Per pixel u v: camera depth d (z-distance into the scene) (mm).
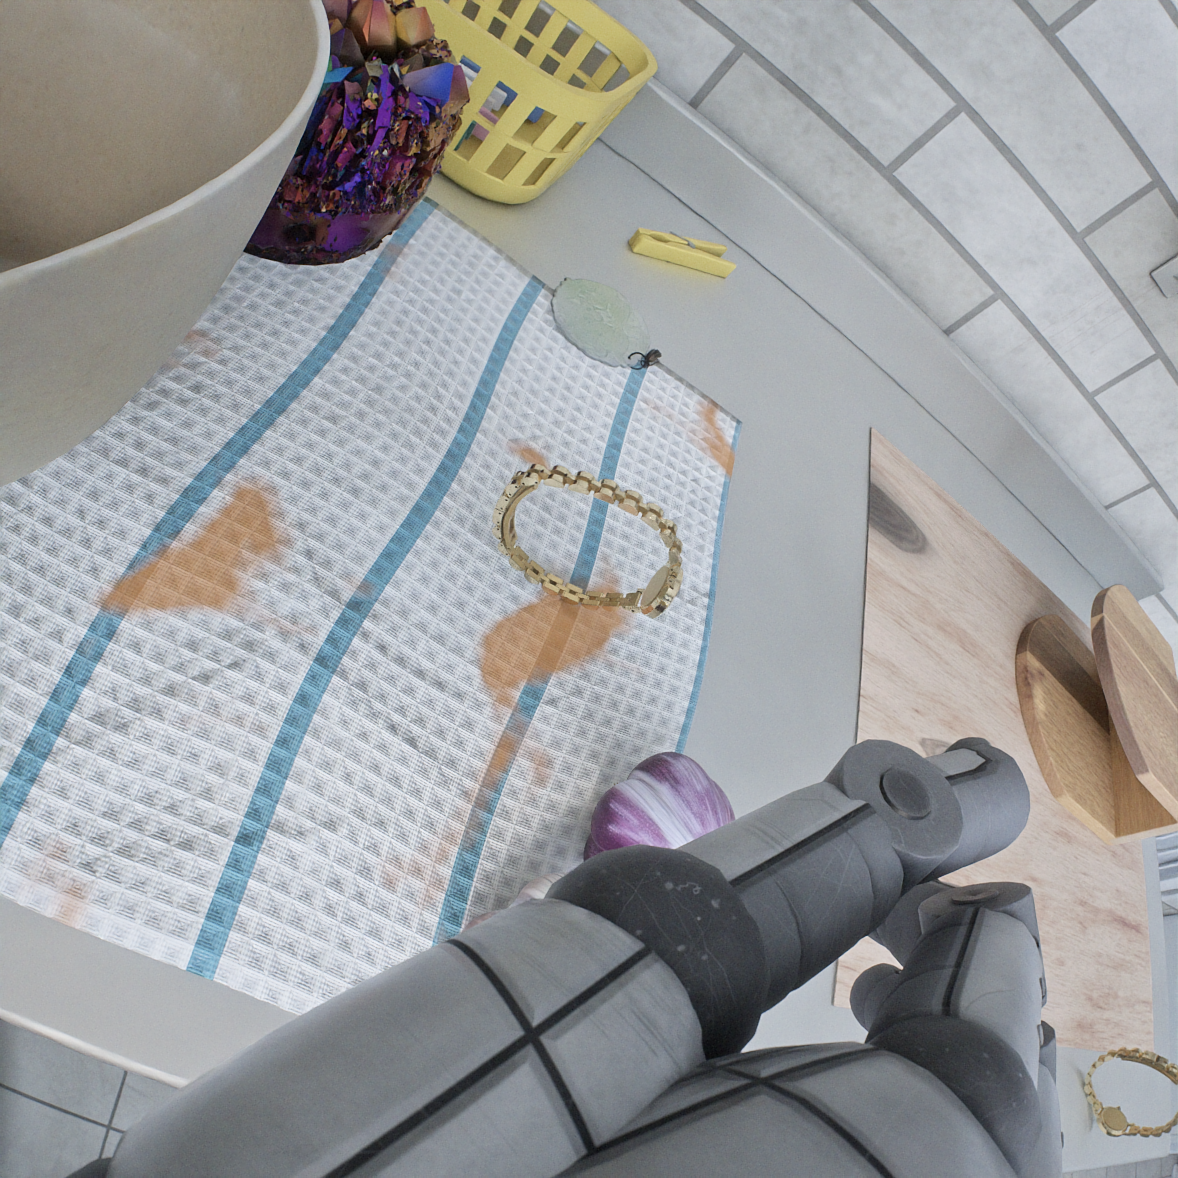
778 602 326
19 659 136
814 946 63
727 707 283
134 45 133
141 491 170
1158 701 430
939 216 408
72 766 137
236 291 209
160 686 159
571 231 336
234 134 144
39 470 152
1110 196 369
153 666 159
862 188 403
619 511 283
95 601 154
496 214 307
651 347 339
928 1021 55
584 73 333
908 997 60
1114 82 314
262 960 151
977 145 365
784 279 451
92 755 142
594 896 55
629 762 242
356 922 169
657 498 299
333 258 233
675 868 58
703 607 292
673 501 304
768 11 324
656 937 53
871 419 455
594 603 248
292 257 221
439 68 190
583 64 349
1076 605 574
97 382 102
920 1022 55
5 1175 480
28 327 74
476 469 248
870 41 328
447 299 267
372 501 218
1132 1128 325
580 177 360
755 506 342
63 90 134
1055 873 395
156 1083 641
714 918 56
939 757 91
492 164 314
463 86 199
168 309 104
